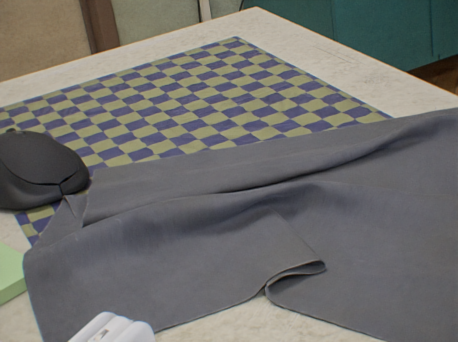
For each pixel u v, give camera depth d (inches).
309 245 25.79
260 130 33.07
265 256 25.23
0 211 30.45
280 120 33.59
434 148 29.90
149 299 24.59
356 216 26.62
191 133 33.67
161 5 105.39
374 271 24.24
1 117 37.76
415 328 21.94
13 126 36.72
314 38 40.87
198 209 26.75
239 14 45.45
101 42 104.47
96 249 26.52
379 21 92.39
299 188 26.85
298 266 24.60
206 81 38.05
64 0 104.50
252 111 34.67
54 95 39.13
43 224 29.17
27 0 102.59
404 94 34.14
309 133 32.16
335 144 31.09
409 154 29.78
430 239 25.22
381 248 25.17
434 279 23.55
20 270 26.10
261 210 27.35
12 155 30.29
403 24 93.89
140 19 104.85
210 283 24.86
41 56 105.66
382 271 24.19
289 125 33.09
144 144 33.42
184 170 30.90
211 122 34.31
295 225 26.83
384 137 29.78
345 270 24.45
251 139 32.51
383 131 31.46
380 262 24.57
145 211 26.80
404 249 24.97
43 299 25.22
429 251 24.72
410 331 21.86
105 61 42.13
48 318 24.48
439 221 25.89
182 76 38.95
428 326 21.93
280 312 23.34
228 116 34.57
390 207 26.54
